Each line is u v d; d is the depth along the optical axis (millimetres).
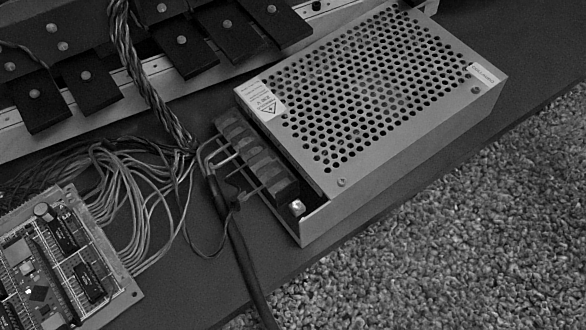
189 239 290
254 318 285
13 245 277
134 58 283
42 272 270
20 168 327
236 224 292
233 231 287
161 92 322
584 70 348
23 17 262
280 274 279
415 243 303
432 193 322
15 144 303
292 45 341
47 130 305
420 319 278
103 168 324
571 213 310
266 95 298
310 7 336
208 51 307
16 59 277
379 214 300
